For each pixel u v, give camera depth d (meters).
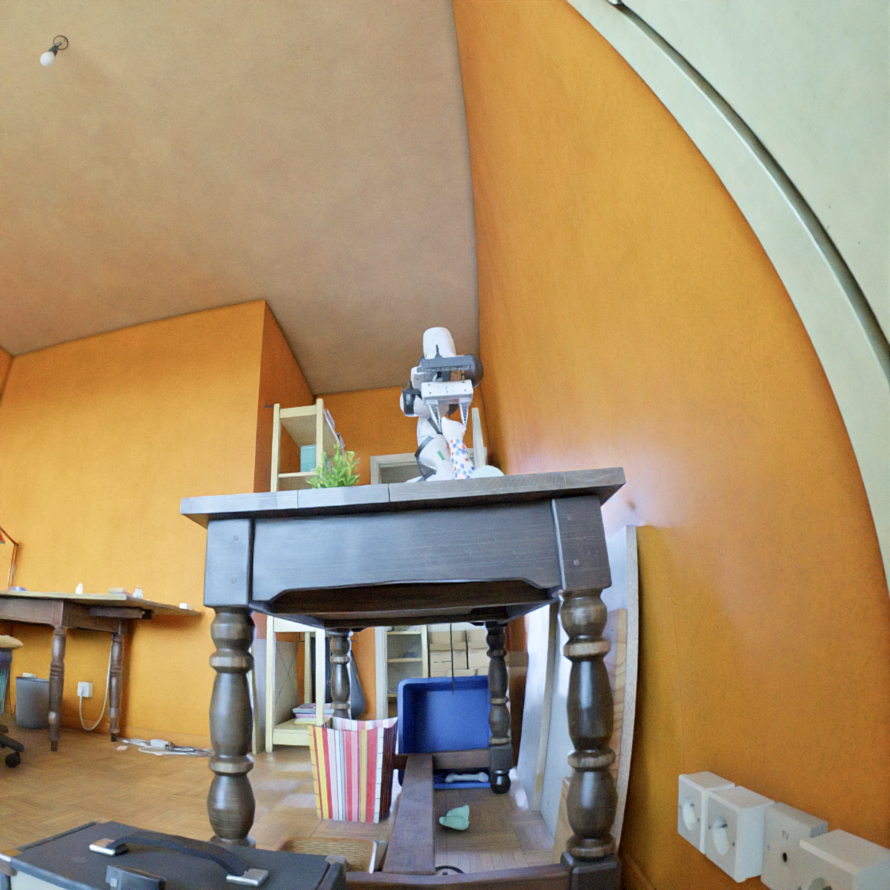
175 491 2.863
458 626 4.999
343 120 1.992
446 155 2.158
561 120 0.750
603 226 0.699
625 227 0.611
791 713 0.306
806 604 0.302
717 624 0.470
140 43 1.553
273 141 2.099
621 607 0.753
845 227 0.190
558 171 0.862
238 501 0.784
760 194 0.276
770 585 0.362
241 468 2.819
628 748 0.640
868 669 0.216
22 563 2.942
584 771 0.587
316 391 4.413
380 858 0.948
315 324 3.509
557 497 0.719
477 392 4.143
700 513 0.515
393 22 1.522
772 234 0.277
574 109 0.668
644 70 0.383
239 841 0.641
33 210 2.344
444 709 1.937
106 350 3.422
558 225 0.964
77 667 2.604
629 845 0.686
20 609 2.126
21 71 1.559
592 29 0.486
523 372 1.814
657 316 0.573
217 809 0.649
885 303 0.173
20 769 1.466
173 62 1.661
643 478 0.708
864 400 0.212
